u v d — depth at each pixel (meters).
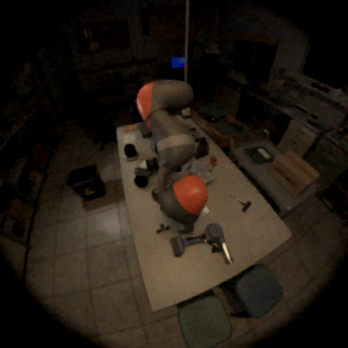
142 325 0.830
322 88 1.437
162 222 0.720
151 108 0.465
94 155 2.263
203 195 0.428
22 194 1.297
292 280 0.983
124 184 0.896
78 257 1.182
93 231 1.383
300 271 1.024
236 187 0.867
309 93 1.749
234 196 0.822
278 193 0.776
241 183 0.888
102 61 2.787
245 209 0.743
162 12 2.407
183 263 0.581
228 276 0.532
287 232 0.645
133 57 2.928
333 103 1.452
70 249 1.229
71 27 2.030
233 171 0.963
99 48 2.554
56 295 0.907
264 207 0.760
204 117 1.383
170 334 0.787
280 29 1.690
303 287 0.918
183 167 0.995
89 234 1.357
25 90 2.025
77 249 1.237
